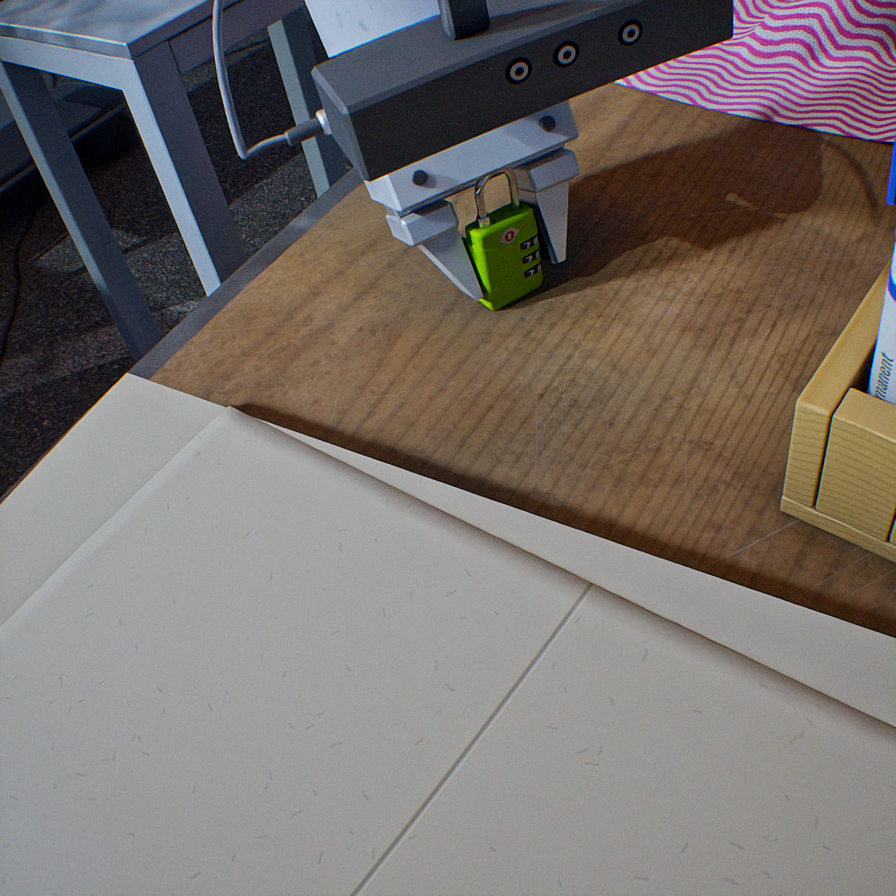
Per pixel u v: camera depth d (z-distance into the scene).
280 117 2.190
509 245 0.390
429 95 0.244
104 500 0.325
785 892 0.202
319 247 0.466
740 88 0.509
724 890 0.206
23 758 0.258
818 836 0.210
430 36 0.251
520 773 0.235
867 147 0.455
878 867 0.201
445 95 0.246
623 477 0.337
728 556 0.308
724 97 0.504
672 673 0.246
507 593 0.272
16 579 0.307
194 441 0.336
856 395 0.273
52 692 0.273
